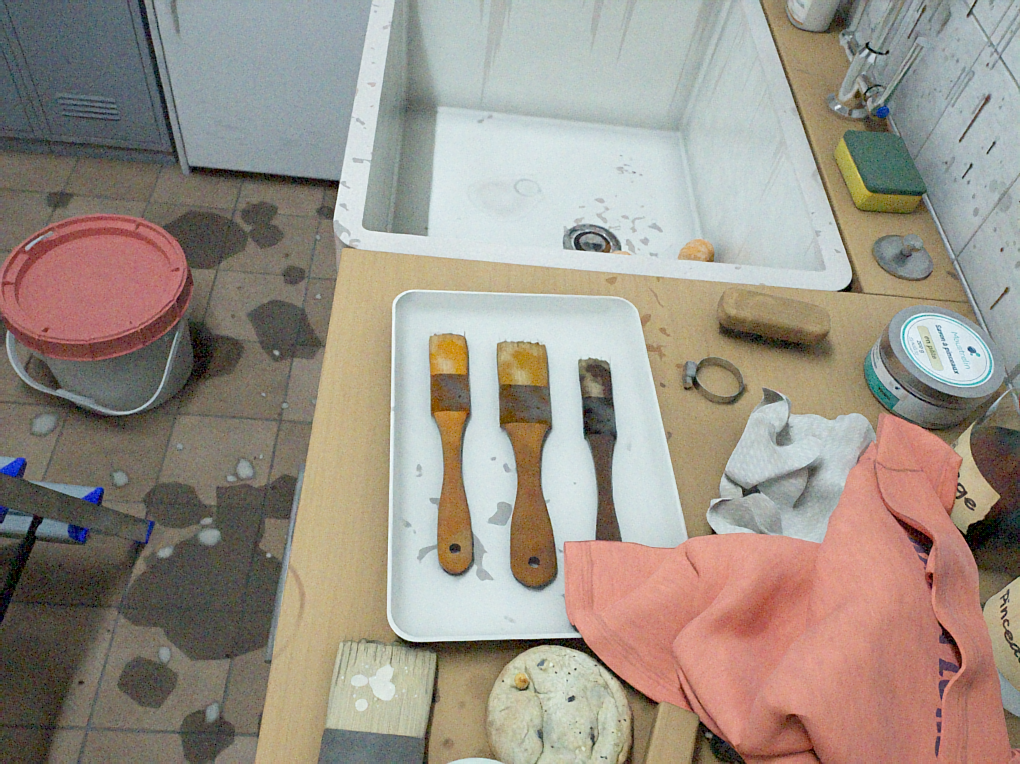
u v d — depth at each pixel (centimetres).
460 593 56.3
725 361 71.2
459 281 73.9
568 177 123.5
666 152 130.1
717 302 76.4
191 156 200.0
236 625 142.9
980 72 81.6
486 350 69.2
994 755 50.7
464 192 118.6
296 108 189.4
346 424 63.5
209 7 170.1
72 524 121.5
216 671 138.0
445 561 56.6
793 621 54.7
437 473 61.6
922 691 50.6
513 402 64.7
